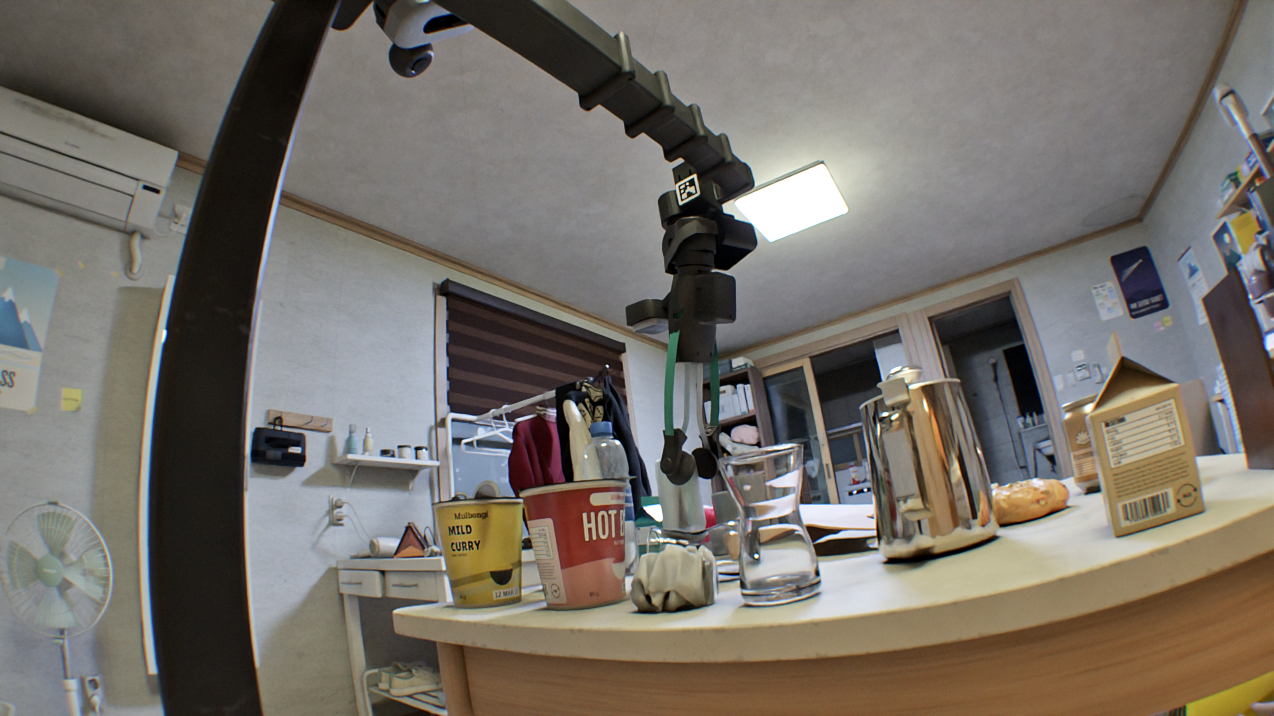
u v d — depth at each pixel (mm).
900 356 4576
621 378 3841
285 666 1473
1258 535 123
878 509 375
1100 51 1571
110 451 1175
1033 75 1777
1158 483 186
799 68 1797
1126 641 179
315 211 2116
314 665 1569
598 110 1922
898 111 2049
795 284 3760
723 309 566
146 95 1230
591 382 2116
